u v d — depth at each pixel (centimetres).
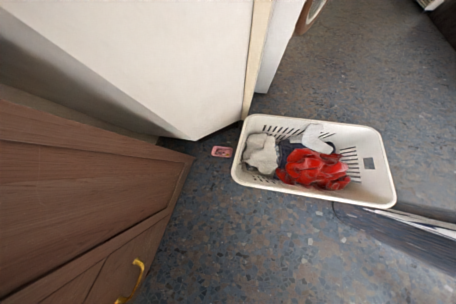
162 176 34.8
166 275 43.6
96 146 16.6
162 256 45.9
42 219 13.8
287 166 42.3
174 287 42.3
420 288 40.6
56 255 15.8
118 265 26.0
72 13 10.2
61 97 24.3
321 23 111.9
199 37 16.4
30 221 12.9
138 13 11.9
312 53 94.0
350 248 45.4
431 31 102.0
